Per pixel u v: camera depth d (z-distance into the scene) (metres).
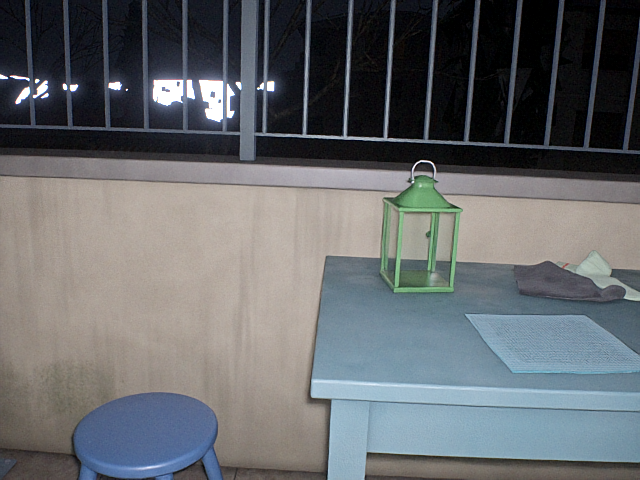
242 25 1.529
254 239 1.579
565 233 1.540
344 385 0.773
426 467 1.718
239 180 1.523
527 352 0.882
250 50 1.543
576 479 1.709
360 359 0.842
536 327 0.989
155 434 1.132
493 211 1.535
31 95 1.606
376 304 1.083
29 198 1.578
